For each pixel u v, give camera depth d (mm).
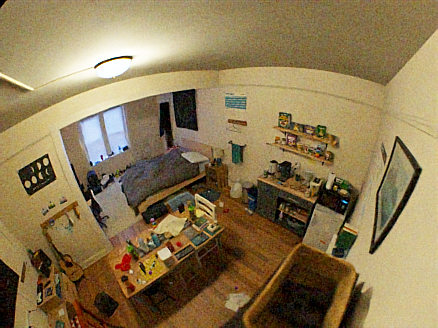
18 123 556
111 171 4695
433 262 130
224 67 2396
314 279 469
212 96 3307
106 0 126
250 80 2568
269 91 2465
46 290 781
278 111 2552
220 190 4072
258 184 2883
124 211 3349
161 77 2096
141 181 3179
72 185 1556
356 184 2184
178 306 1794
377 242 490
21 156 719
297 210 2823
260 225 3139
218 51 1172
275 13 402
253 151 3298
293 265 513
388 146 886
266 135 2932
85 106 1357
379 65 676
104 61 594
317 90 1961
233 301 1886
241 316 386
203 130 4013
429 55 161
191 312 1744
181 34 611
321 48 790
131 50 632
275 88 2370
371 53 538
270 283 369
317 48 815
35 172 969
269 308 399
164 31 510
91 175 3772
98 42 337
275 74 2234
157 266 1573
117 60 658
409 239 265
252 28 608
